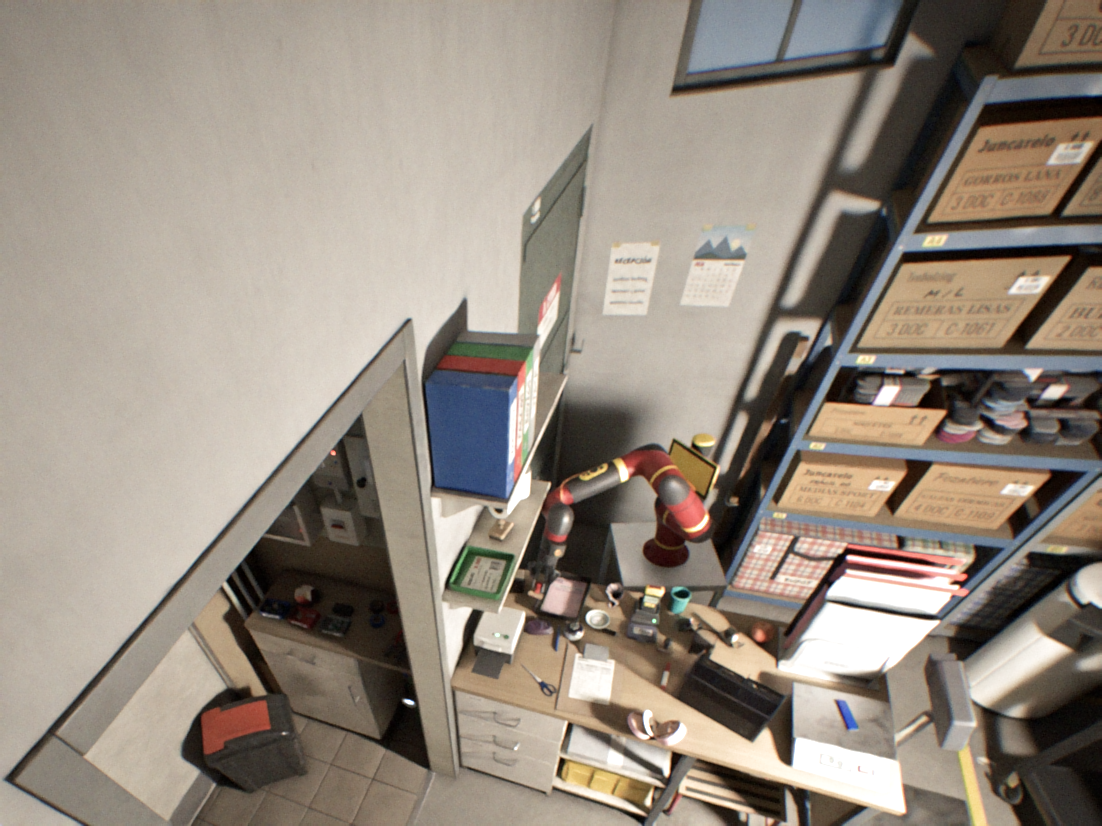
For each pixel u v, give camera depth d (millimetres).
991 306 1994
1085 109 1704
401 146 944
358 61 793
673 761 2702
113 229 519
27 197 452
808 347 2592
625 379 2995
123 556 611
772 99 2091
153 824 747
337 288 865
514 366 1235
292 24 668
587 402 3171
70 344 505
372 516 1948
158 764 2446
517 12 1267
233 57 602
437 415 1291
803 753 1807
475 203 1295
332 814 2731
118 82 499
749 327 2614
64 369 505
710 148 2232
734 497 3149
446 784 2762
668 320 2712
